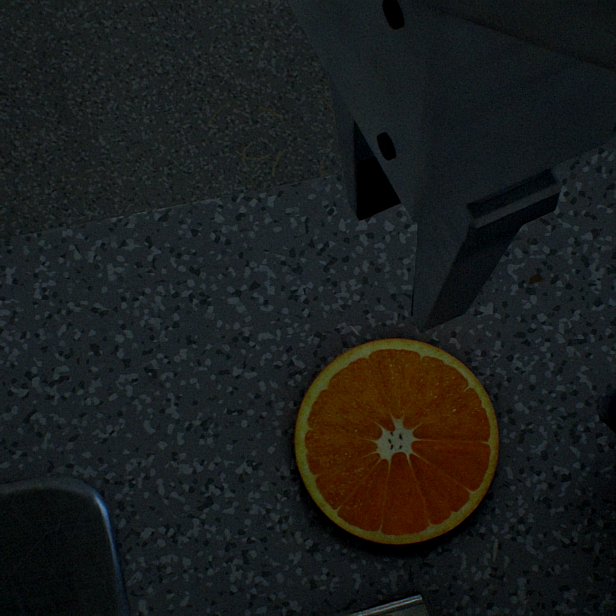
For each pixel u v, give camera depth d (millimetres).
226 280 645
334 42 376
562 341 643
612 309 643
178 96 1558
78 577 640
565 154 379
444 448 636
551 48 239
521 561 642
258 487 643
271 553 643
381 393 637
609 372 643
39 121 1558
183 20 1559
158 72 1558
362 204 500
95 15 1560
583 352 643
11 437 644
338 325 644
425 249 443
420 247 447
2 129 1559
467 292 466
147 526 643
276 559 643
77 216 1557
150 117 1558
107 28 1559
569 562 642
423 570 642
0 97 1559
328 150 1556
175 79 1558
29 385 644
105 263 645
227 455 643
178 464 644
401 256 644
